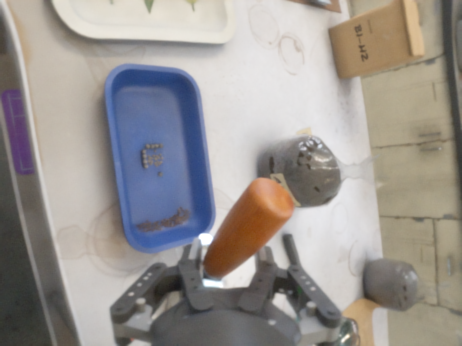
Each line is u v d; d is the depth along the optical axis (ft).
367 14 2.015
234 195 1.659
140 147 1.328
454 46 4.464
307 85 2.089
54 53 1.129
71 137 1.168
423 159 5.120
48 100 1.115
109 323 1.228
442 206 5.003
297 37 2.044
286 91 1.952
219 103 1.618
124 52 1.308
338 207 2.268
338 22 2.381
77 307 1.154
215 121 1.598
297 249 1.966
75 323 1.146
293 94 1.994
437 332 5.393
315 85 2.146
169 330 0.459
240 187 1.688
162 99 1.400
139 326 0.569
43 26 1.104
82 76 1.197
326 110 2.216
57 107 1.136
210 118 1.578
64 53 1.152
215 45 1.614
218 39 1.537
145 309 0.611
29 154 2.755
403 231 5.611
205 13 1.564
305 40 2.097
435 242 5.183
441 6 4.499
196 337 0.414
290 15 2.010
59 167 1.138
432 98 4.819
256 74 1.793
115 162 1.156
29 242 2.736
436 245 5.177
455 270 4.993
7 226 3.354
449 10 4.391
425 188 5.178
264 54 1.841
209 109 1.577
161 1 1.408
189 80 1.373
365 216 2.507
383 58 2.029
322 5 2.238
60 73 1.144
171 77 1.351
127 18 1.298
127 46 1.316
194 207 1.467
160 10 1.404
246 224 0.723
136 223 1.302
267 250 0.846
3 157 3.355
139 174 1.321
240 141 1.699
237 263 0.807
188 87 1.396
